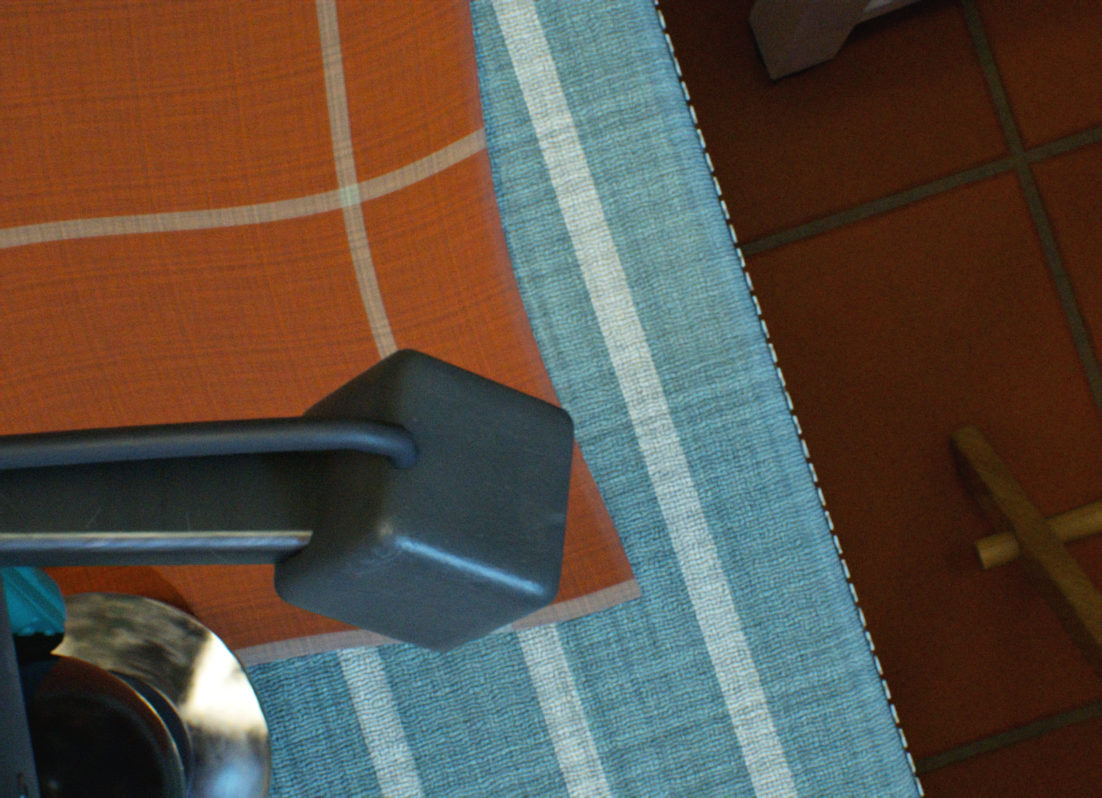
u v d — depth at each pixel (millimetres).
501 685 464
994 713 1344
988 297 1352
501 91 467
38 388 465
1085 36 1356
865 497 1348
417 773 463
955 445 1323
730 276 468
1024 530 1219
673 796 463
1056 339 1351
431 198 465
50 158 467
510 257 466
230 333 465
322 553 250
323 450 257
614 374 465
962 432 1327
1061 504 1348
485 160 464
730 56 1356
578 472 464
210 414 465
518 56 467
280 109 467
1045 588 1199
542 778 463
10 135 467
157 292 466
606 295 466
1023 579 1346
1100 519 1234
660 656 464
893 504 1348
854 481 1348
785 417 470
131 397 465
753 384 466
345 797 463
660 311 466
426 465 247
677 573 464
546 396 464
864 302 1352
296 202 466
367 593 253
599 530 462
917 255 1353
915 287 1352
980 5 1357
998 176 1354
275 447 237
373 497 245
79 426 465
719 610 464
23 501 249
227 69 467
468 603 253
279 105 467
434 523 246
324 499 254
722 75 1356
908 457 1349
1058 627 1346
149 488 252
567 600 462
